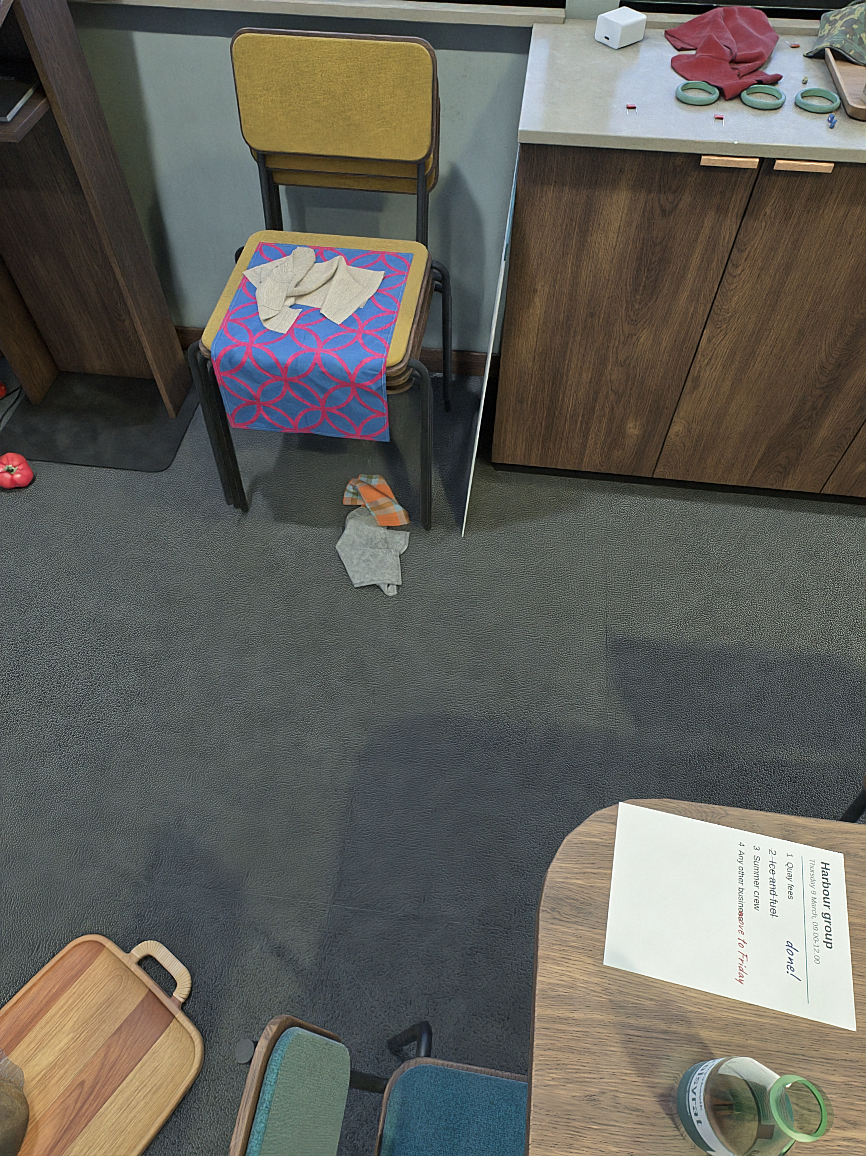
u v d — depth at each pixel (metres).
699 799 1.500
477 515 1.918
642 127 1.238
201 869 1.424
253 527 1.896
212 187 1.871
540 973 0.660
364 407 1.489
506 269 1.945
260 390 1.488
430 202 1.828
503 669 1.666
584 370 1.633
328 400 1.486
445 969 1.327
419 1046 0.894
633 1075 0.618
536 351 1.610
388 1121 0.830
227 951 1.344
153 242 2.017
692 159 1.260
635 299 1.481
